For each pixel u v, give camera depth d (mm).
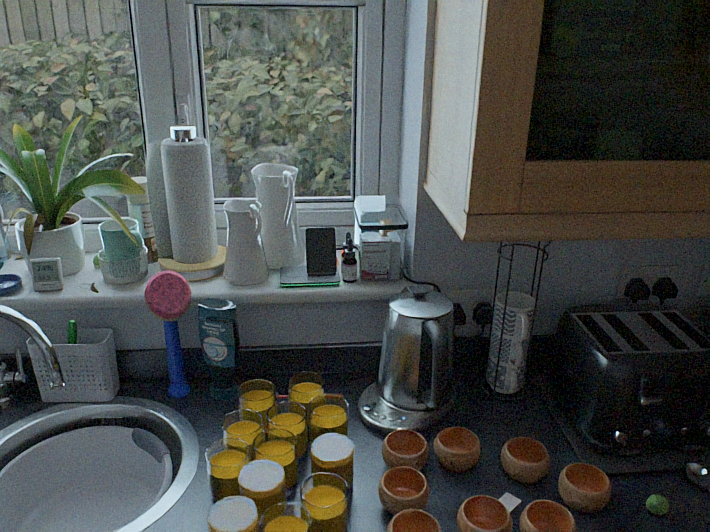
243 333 1373
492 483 1095
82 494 1259
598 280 1411
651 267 1401
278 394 1339
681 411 1122
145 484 1280
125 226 1259
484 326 1395
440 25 1105
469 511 1004
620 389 1100
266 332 1378
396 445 1160
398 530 971
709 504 1048
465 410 1296
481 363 1450
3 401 1282
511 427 1244
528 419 1269
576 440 1200
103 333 1310
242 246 1306
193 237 1342
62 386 1142
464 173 976
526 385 1365
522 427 1245
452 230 1322
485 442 1200
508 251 1357
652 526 1003
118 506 1231
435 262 1349
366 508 1036
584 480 1079
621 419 1120
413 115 1294
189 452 1156
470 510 1005
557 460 1153
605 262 1393
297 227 1425
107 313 1320
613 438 1139
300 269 1389
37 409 1269
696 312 1477
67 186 1294
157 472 1237
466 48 944
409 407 1247
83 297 1269
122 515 1210
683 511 1033
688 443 1159
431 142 1205
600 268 1398
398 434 1154
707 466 1122
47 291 1288
